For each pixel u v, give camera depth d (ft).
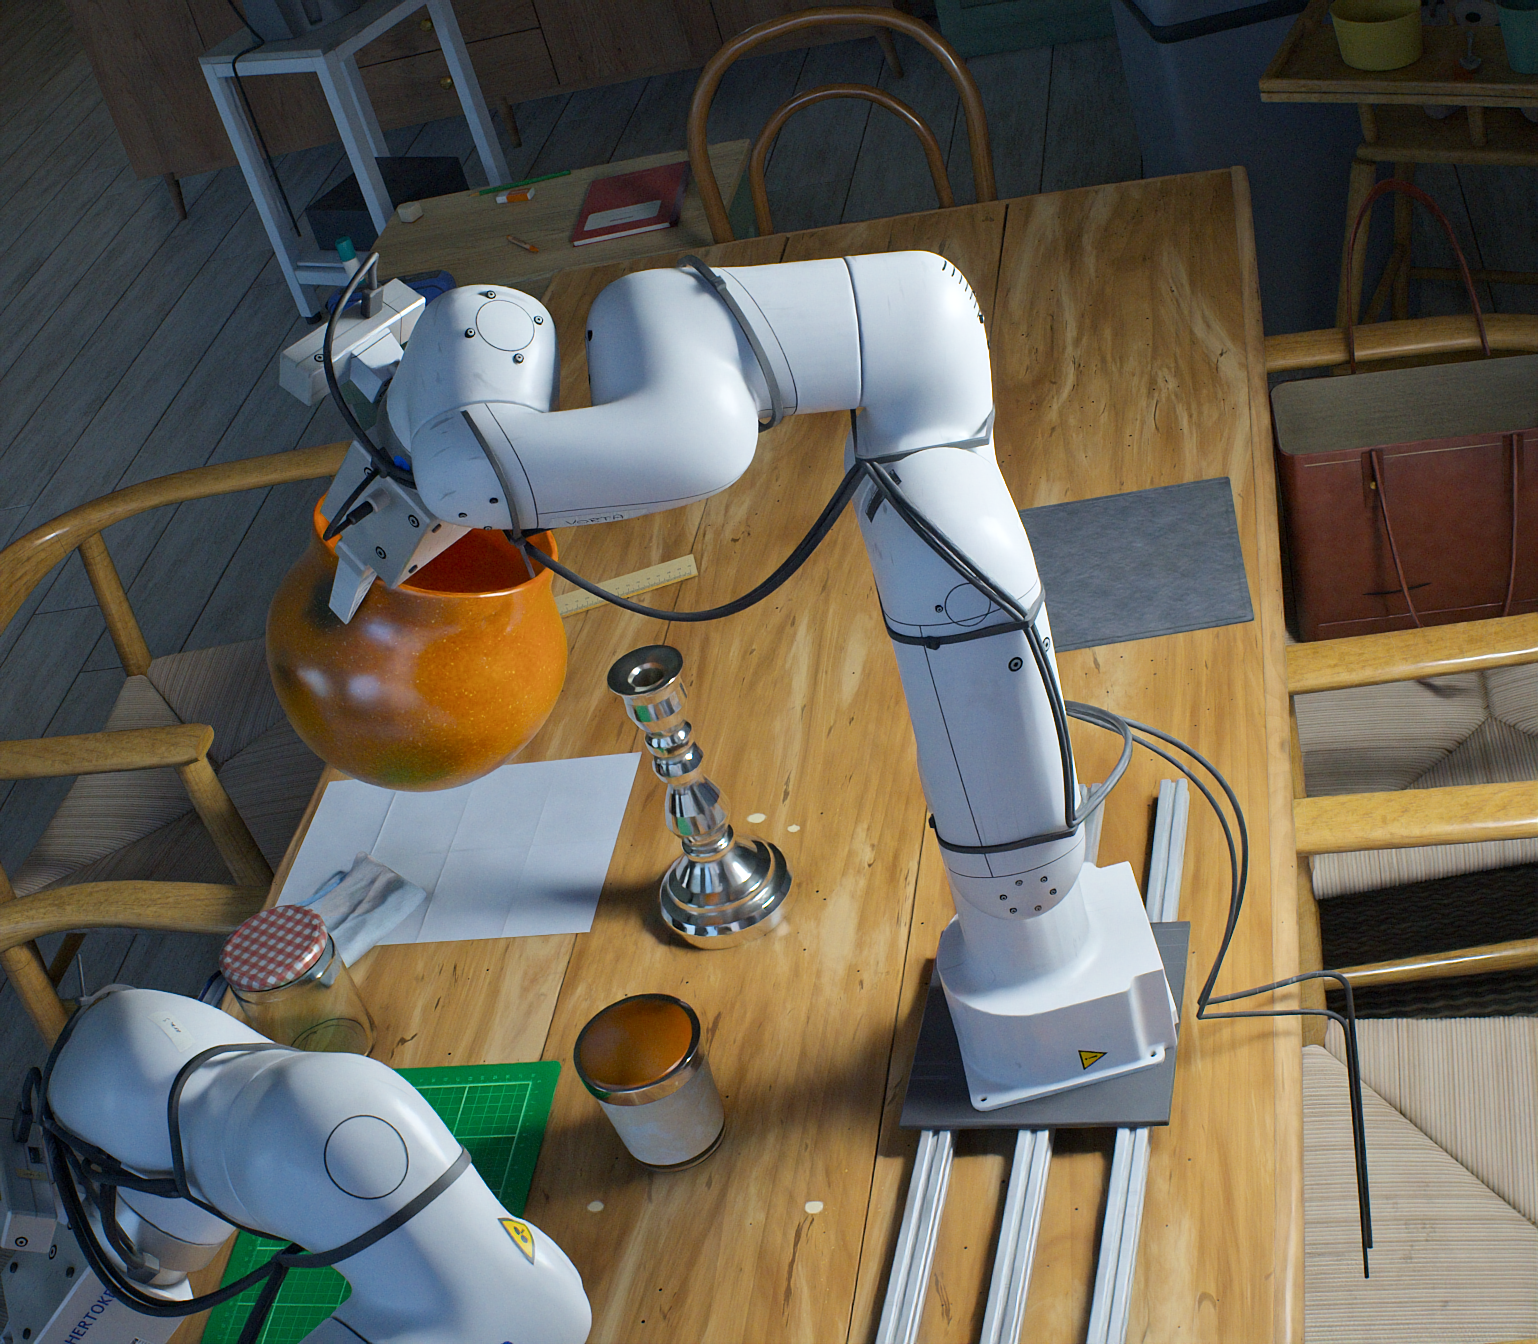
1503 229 11.929
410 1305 2.570
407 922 5.624
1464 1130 5.472
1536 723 6.676
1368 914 8.091
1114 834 5.208
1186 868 5.050
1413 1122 5.568
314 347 3.708
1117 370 6.890
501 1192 4.777
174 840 8.069
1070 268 7.514
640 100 16.783
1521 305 11.240
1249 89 10.462
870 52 16.382
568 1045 5.116
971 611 3.476
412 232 10.888
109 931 7.747
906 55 16.154
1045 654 3.539
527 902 5.567
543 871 5.650
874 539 3.577
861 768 5.655
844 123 15.371
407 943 5.558
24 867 8.129
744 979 5.146
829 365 3.538
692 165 9.243
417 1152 2.600
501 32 15.811
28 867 8.123
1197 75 10.392
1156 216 7.676
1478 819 5.185
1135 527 6.174
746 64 16.834
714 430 3.458
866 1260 4.382
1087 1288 4.178
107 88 16.549
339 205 14.446
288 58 13.318
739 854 5.258
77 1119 2.972
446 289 9.901
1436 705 6.870
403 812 6.006
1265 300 11.179
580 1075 4.570
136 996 3.030
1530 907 7.862
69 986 9.805
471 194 11.041
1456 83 7.914
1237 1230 4.189
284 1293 4.678
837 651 6.085
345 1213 2.553
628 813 5.754
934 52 8.862
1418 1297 5.111
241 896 6.221
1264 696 5.461
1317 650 5.857
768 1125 4.756
